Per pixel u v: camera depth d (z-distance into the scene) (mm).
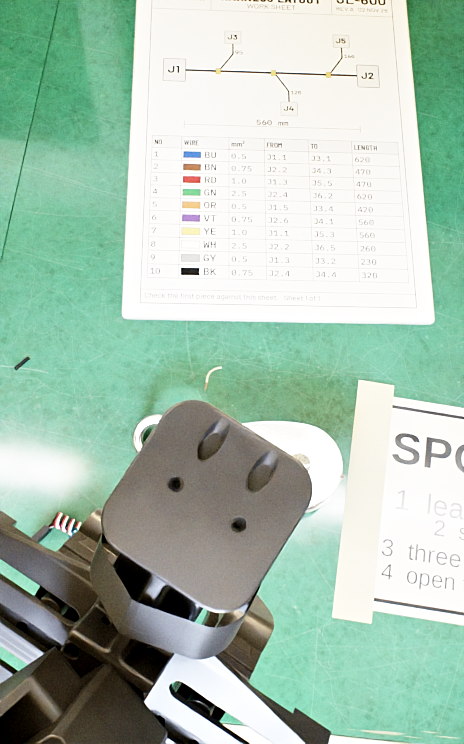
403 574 515
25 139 605
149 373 550
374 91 634
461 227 600
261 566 220
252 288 573
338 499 529
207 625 348
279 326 567
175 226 586
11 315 559
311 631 501
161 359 554
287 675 492
